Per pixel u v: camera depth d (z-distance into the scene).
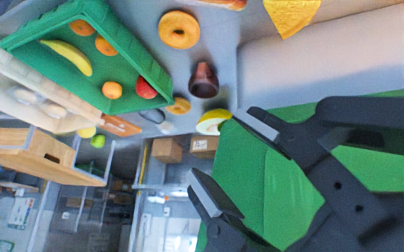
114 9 0.504
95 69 0.691
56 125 0.983
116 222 5.918
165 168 3.502
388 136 0.077
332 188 0.070
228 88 0.776
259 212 0.267
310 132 0.096
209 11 0.500
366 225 0.059
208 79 0.645
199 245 0.264
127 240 6.429
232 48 0.602
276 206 0.263
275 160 0.311
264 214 0.261
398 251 0.051
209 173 2.483
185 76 0.726
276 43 0.530
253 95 0.499
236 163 0.335
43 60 0.596
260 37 0.561
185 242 2.970
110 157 2.314
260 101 0.485
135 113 0.984
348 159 0.271
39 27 0.449
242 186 0.302
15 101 0.841
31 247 4.018
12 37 0.479
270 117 0.115
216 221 0.101
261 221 0.258
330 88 0.432
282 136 0.098
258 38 0.561
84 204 4.999
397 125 0.070
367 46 0.434
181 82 0.757
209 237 0.099
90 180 1.963
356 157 0.269
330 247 0.068
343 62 0.442
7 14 0.534
